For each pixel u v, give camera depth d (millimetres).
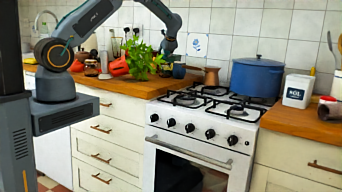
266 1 1402
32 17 2604
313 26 1304
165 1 1740
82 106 1011
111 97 1384
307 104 1089
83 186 1704
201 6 1610
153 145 1234
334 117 918
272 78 1223
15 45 753
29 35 2694
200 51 1672
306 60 1353
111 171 1505
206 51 1649
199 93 1440
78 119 1007
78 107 996
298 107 1077
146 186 1314
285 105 1113
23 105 794
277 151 958
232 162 1020
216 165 998
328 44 1171
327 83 1320
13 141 787
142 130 1308
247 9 1465
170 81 1466
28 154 839
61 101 987
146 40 1890
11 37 739
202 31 1638
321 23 1281
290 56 1391
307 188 924
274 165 975
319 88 1345
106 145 1484
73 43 986
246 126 992
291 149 929
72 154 1686
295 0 1324
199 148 1095
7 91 759
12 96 757
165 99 1291
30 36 2688
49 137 1793
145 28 1874
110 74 1422
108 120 1433
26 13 2649
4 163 791
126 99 1326
